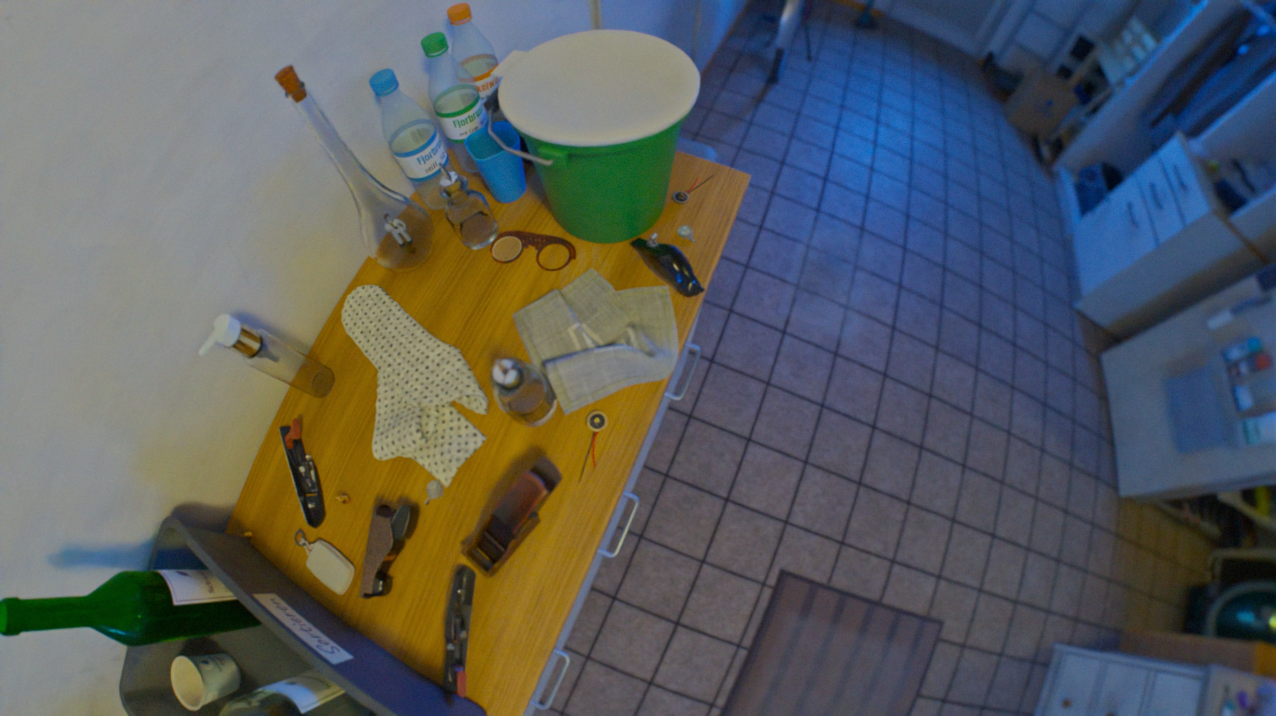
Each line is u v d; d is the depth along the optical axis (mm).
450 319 516
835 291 1538
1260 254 674
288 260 429
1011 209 1709
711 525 1284
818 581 1216
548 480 414
